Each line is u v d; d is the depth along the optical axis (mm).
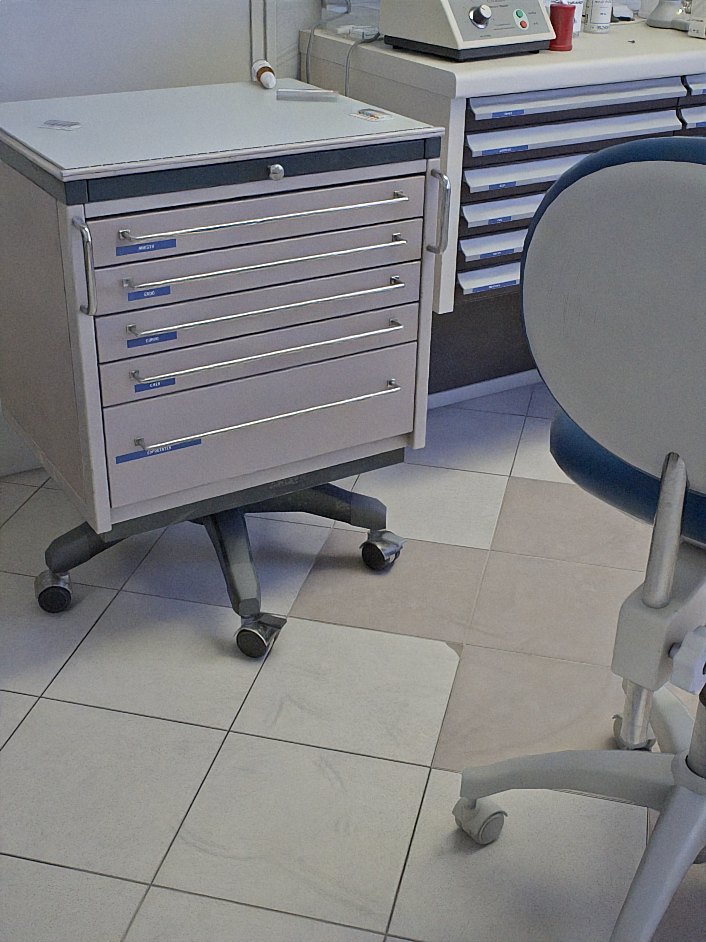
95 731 1737
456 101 1980
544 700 1818
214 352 1718
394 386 1898
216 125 1743
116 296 1602
